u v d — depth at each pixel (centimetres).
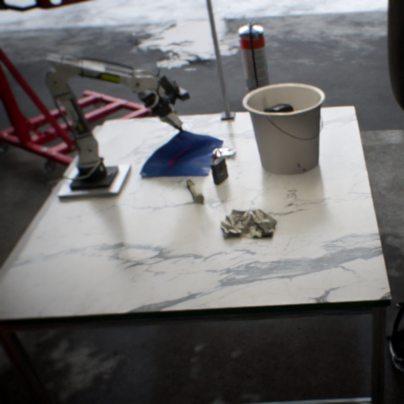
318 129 202.8
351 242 172.3
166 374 226.2
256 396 215.1
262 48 422.5
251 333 242.0
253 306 152.0
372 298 151.7
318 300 152.2
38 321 153.9
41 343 243.9
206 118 252.2
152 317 153.8
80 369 230.8
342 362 226.4
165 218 188.5
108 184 202.8
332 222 181.5
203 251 172.6
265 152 203.8
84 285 162.5
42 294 160.3
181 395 217.4
